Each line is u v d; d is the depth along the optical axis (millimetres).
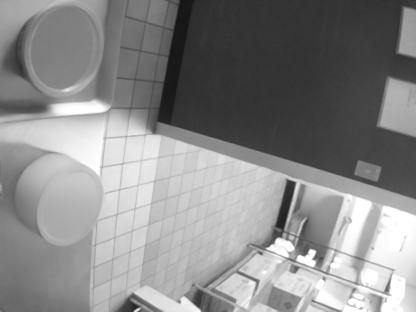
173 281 2790
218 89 1834
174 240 2619
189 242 2838
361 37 1431
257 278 3524
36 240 470
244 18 1715
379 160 1450
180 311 2213
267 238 4844
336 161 1554
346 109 1507
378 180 1459
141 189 2107
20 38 348
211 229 3134
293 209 4822
